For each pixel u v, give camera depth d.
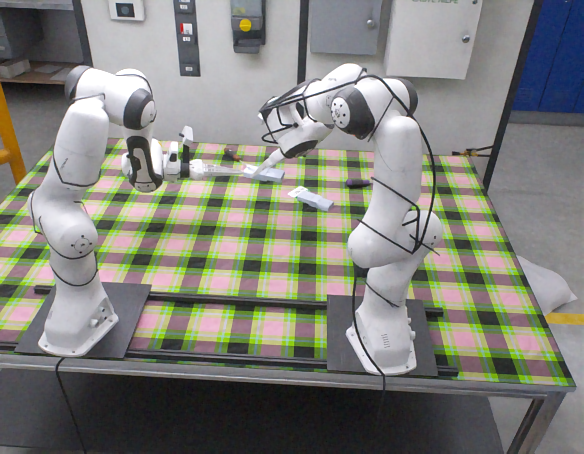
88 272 1.395
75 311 1.410
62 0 4.056
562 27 4.186
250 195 2.125
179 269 1.747
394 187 1.204
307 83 1.397
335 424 1.925
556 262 3.117
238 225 1.957
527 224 3.423
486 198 2.172
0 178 3.637
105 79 1.268
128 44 2.519
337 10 2.314
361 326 1.452
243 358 1.432
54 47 4.932
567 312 2.782
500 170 3.986
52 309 1.424
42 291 1.628
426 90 2.608
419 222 1.293
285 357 1.440
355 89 1.176
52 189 1.285
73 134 1.210
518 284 1.749
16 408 1.929
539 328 1.591
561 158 4.179
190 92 2.651
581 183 3.874
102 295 1.467
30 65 4.829
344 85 1.242
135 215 1.985
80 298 1.415
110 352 1.424
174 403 1.971
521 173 3.961
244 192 2.141
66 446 1.818
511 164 4.069
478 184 2.260
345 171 2.308
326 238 1.913
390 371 1.396
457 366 1.463
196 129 2.770
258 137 2.786
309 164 2.346
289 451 1.833
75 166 1.234
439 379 1.425
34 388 2.001
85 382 2.031
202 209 2.033
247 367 1.434
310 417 1.944
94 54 2.553
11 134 3.099
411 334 1.439
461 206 2.117
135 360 1.439
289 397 2.011
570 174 3.976
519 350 1.518
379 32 2.451
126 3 2.368
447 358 1.485
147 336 1.509
